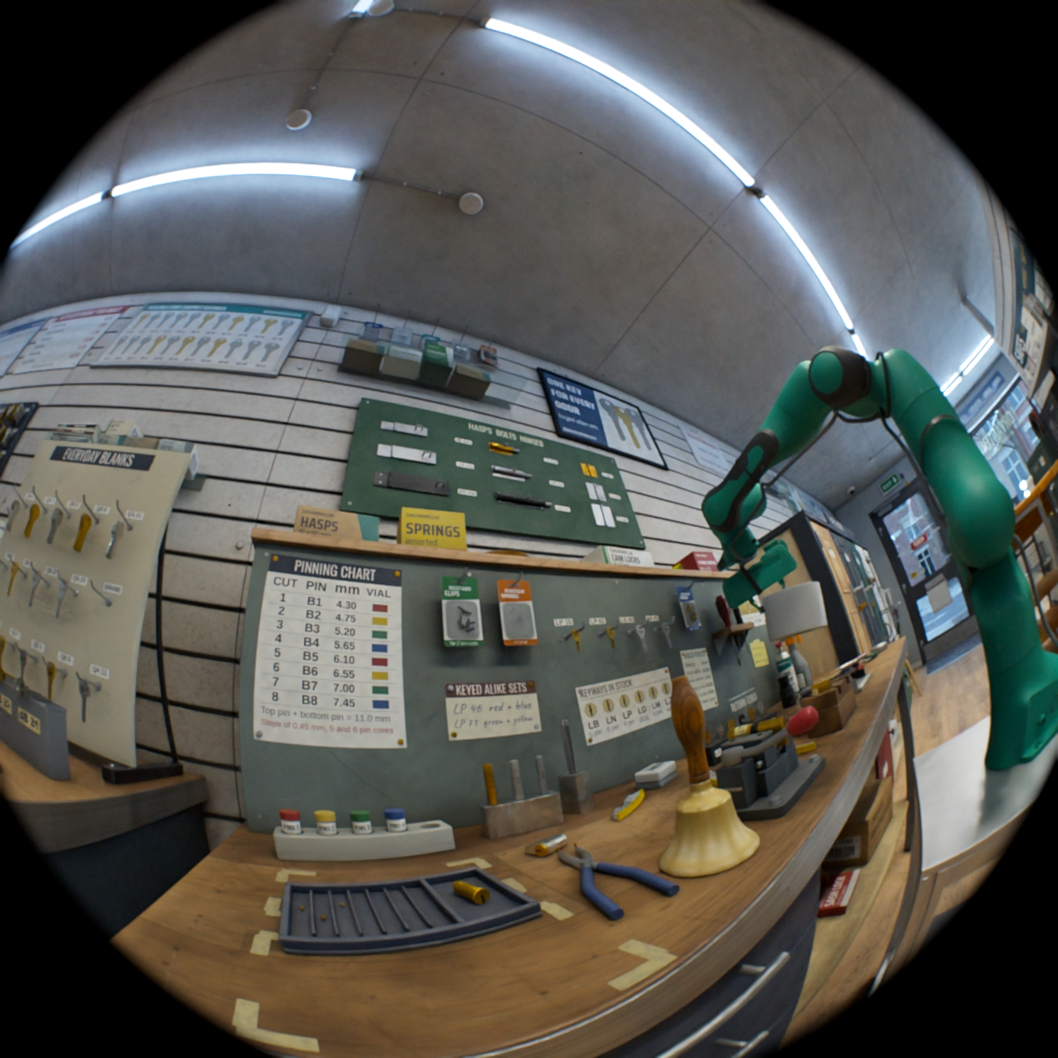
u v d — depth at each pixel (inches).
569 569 27.82
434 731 17.67
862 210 25.79
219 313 32.74
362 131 22.17
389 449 34.62
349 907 5.43
